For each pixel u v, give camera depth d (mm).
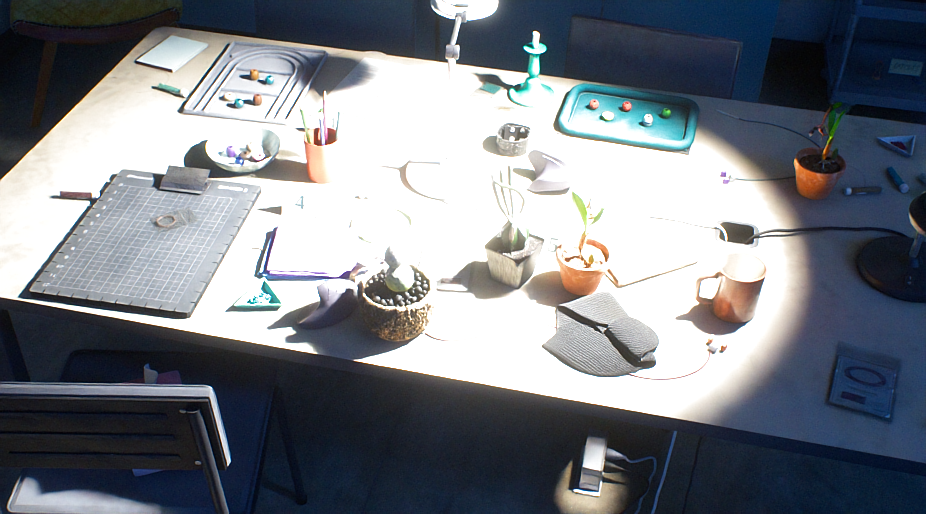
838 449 1616
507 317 1827
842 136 2296
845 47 3490
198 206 2036
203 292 1856
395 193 2103
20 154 3511
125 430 1619
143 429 1617
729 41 2455
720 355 1764
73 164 2161
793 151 2247
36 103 3586
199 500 1853
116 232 1969
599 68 2579
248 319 1811
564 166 2096
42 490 1864
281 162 2180
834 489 2493
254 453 1941
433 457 2545
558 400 1688
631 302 1863
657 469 2529
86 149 2204
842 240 2012
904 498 2476
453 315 1829
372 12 2662
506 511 2426
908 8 3426
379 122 2302
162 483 1880
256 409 2020
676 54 2506
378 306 1716
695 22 3512
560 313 1830
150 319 1807
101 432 1624
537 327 1809
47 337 2841
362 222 2028
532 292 1879
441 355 1752
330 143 2138
